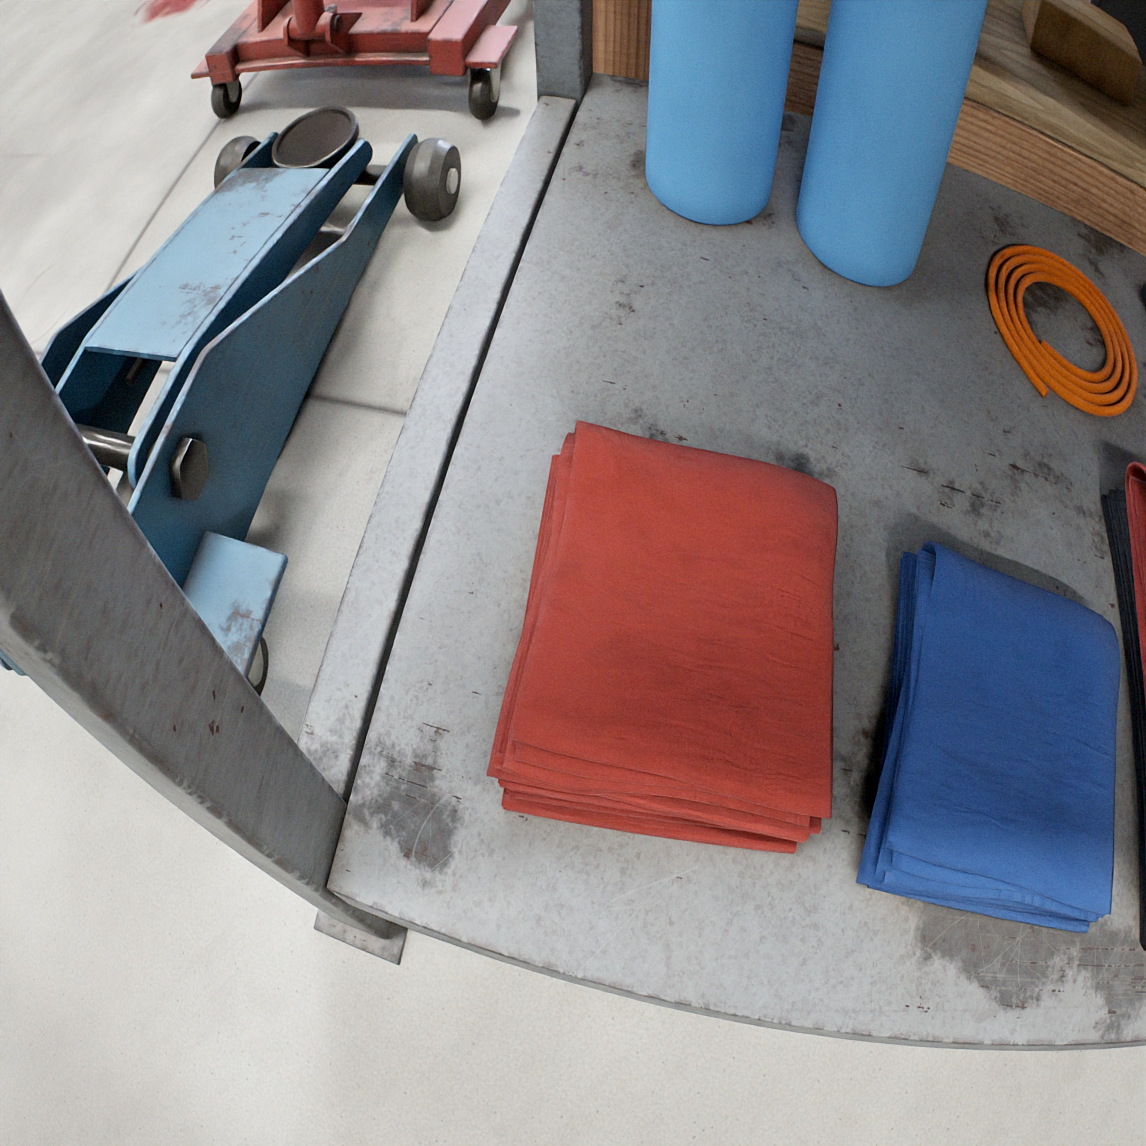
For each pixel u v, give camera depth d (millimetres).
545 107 703
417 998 522
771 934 392
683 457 448
